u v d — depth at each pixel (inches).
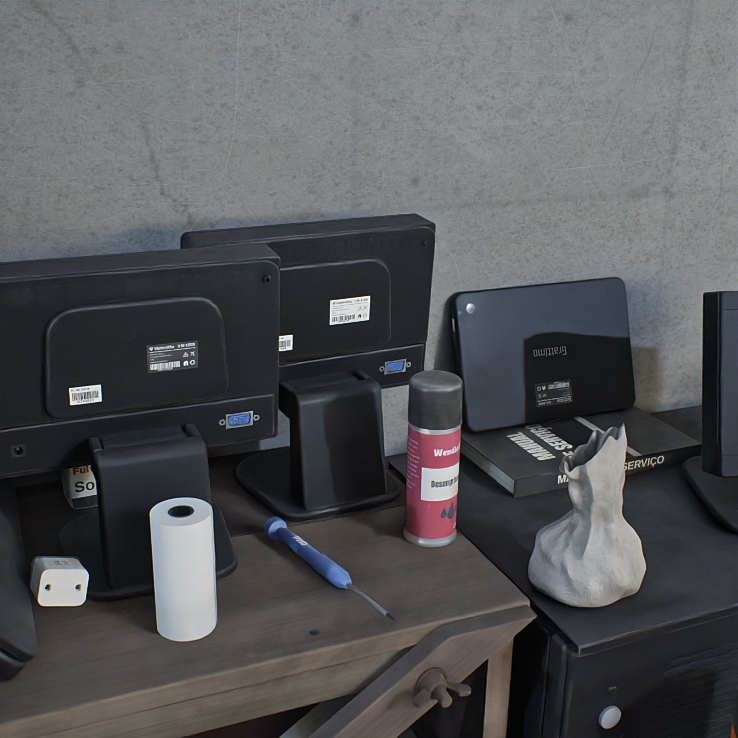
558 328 37.60
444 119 34.02
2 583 24.36
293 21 30.97
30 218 29.77
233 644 24.45
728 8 37.10
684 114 37.84
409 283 31.70
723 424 31.62
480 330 36.35
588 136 36.48
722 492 33.08
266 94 31.36
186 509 24.37
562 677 26.65
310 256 29.72
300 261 29.63
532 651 27.86
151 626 25.09
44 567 25.09
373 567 27.93
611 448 26.59
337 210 33.54
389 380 32.82
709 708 29.19
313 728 33.02
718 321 31.75
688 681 28.43
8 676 22.56
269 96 31.42
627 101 36.66
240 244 28.54
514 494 33.27
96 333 25.37
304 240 29.42
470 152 34.80
